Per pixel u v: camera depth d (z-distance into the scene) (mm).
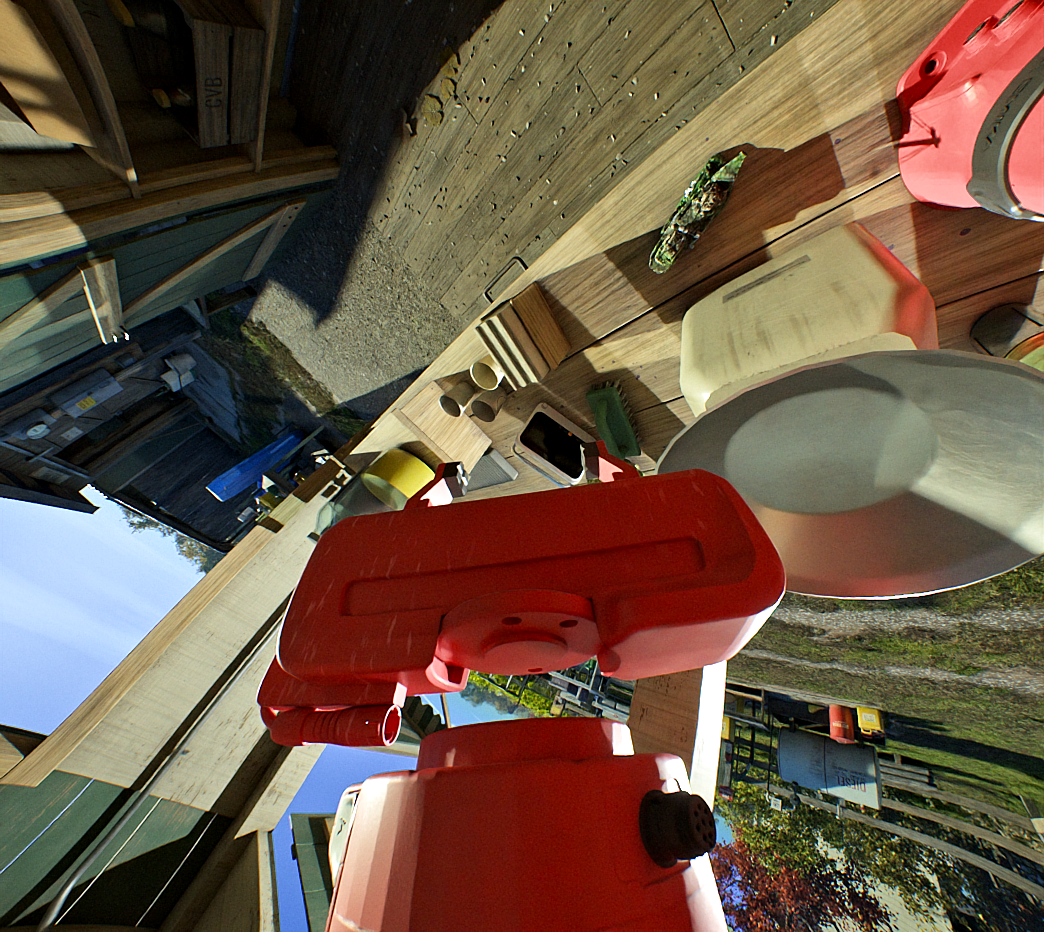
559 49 806
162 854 594
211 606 802
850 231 270
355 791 94
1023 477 150
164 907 573
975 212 239
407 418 706
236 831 656
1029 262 241
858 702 3430
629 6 687
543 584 111
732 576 95
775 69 238
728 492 126
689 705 340
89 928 508
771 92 251
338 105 1122
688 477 140
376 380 2489
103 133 631
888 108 223
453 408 736
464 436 805
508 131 1011
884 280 200
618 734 73
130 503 5709
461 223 1319
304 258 1826
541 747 63
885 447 210
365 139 1192
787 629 2741
